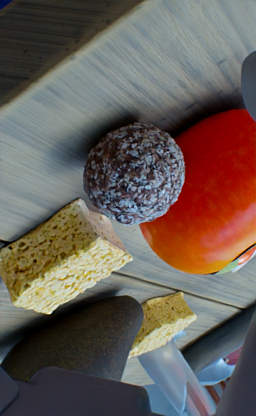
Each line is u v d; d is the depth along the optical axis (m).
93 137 0.337
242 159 0.349
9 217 0.361
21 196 0.349
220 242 0.356
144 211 0.328
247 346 0.129
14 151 0.311
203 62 0.331
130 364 0.824
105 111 0.323
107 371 0.509
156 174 0.322
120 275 0.538
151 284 0.600
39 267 0.381
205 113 0.377
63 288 0.409
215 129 0.358
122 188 0.323
